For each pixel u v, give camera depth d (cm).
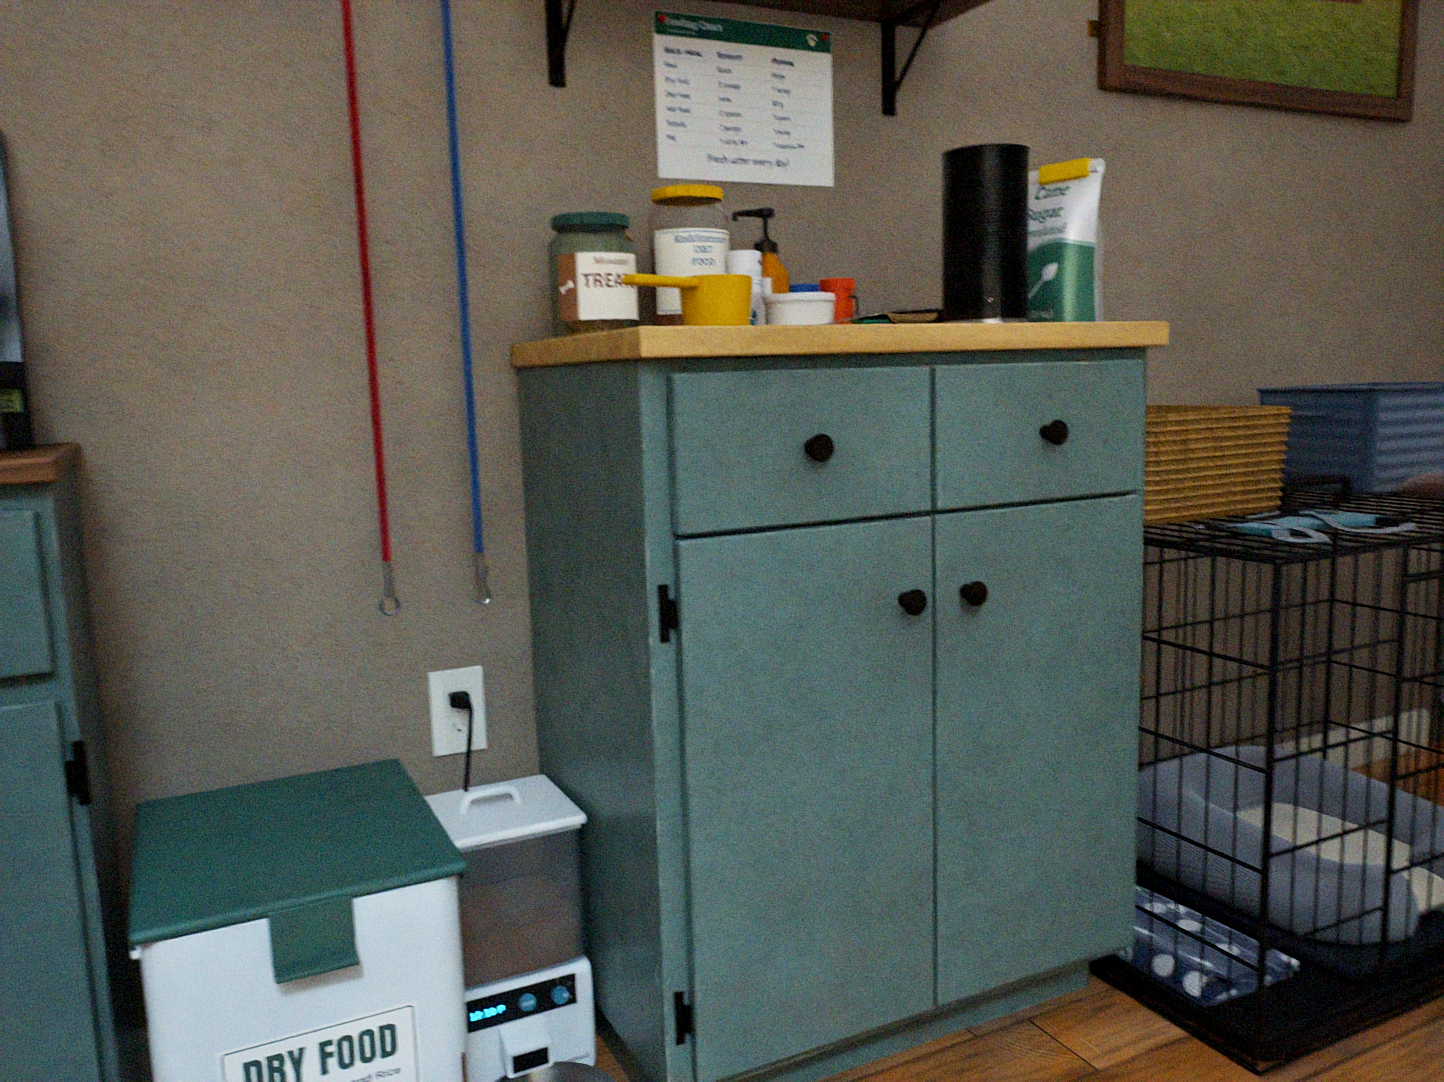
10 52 120.1
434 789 149.8
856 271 169.5
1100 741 139.9
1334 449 180.7
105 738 131.7
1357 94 210.4
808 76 162.0
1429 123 224.1
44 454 101.3
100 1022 104.6
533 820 132.9
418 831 111.3
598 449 121.6
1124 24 183.8
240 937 96.1
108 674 131.0
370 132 137.0
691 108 154.6
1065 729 137.1
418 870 102.4
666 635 113.6
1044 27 179.7
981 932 134.8
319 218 135.5
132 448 129.5
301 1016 99.1
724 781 116.6
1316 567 224.2
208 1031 95.8
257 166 131.9
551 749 147.8
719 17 155.2
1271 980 151.7
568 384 128.5
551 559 140.3
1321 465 183.3
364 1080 102.2
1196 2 191.7
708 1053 119.6
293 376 136.2
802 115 162.2
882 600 122.9
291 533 138.2
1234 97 196.6
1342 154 213.9
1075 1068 137.2
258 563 136.9
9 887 98.3
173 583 133.0
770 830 119.8
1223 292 204.1
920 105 171.2
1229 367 207.0
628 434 113.3
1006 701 132.4
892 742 125.7
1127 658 140.4
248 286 132.9
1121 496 137.3
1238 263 204.9
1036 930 138.8
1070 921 141.2
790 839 121.1
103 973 104.2
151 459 130.5
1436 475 164.6
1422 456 180.6
